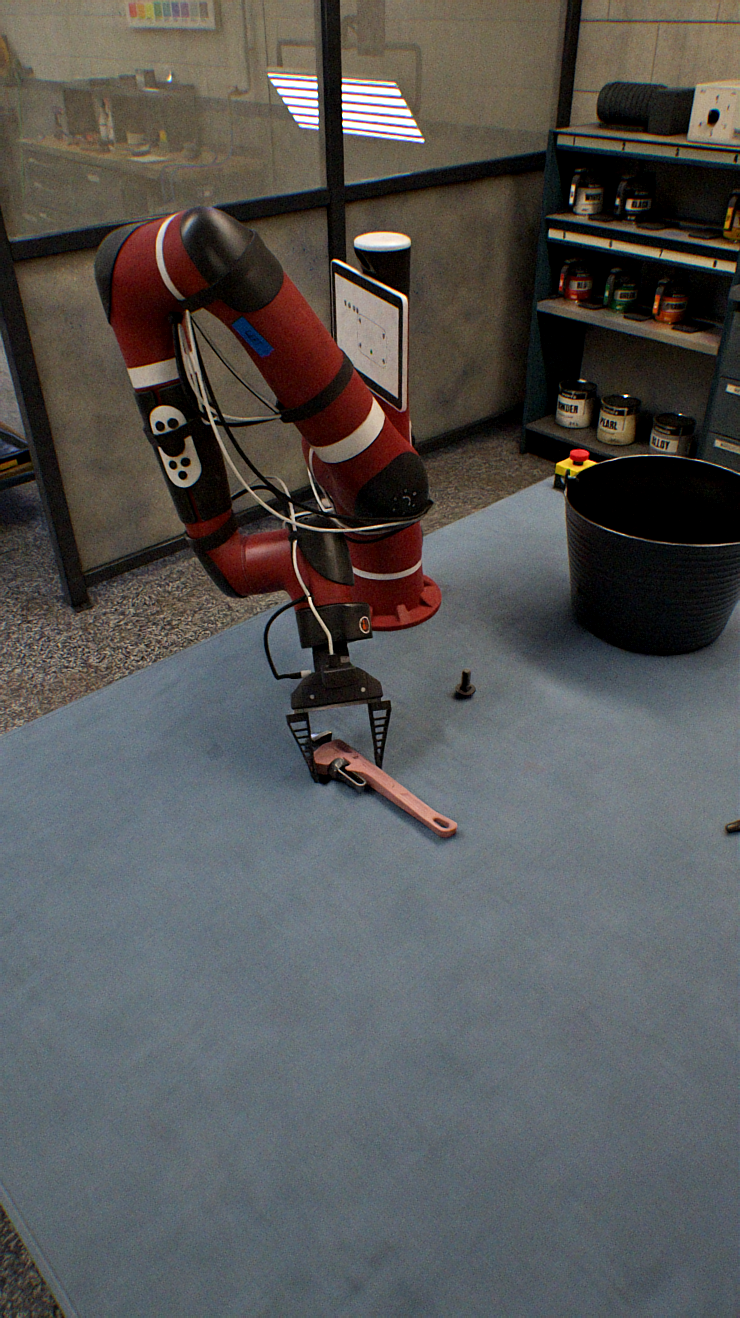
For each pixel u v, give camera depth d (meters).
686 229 3.259
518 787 1.284
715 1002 1.009
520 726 1.390
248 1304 0.783
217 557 1.283
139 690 1.475
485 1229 0.828
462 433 4.020
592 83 3.504
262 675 1.502
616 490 1.646
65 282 2.611
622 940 1.076
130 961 1.062
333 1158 0.880
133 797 1.279
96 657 2.850
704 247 3.092
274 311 1.080
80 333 2.705
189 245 1.026
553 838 1.206
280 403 1.187
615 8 3.328
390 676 1.495
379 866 1.172
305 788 1.288
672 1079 0.939
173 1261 0.811
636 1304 0.779
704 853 1.182
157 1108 0.922
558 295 3.698
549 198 3.449
